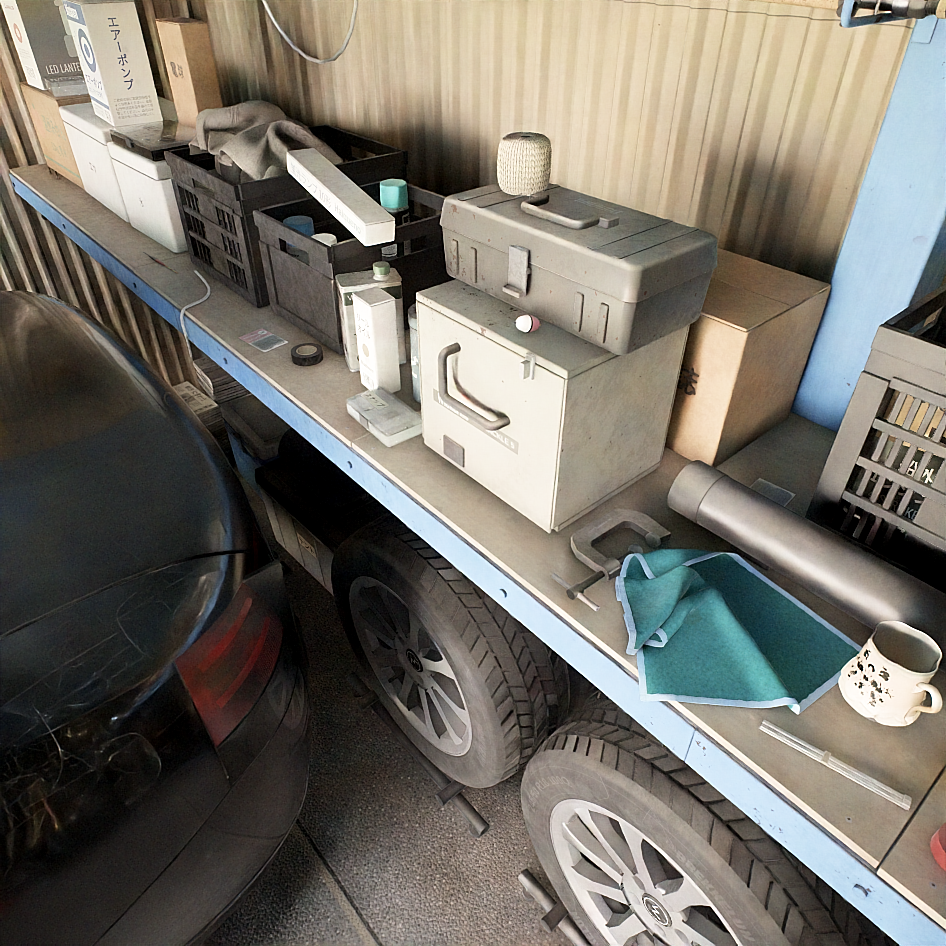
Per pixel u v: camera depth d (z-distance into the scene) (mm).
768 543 925
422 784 1899
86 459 1278
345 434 1218
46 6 2165
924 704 802
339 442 1222
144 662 1028
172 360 3240
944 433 900
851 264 1102
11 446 1294
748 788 758
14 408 1392
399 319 1353
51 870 958
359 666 2198
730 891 1041
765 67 1201
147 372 1540
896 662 806
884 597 836
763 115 1247
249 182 1460
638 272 802
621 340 855
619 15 1382
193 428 1389
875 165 1022
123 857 1040
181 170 1614
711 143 1329
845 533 982
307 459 2211
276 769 1281
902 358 827
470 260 1000
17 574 1065
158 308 1741
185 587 1101
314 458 2194
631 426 1011
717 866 1052
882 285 1080
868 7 832
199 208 1797
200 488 1244
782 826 741
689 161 1393
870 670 757
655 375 987
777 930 1015
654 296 841
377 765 1941
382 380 1295
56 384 1471
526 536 1018
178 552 1133
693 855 1075
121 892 1063
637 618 877
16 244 2617
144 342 3121
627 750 1218
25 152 2512
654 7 1323
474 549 1014
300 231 1452
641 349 930
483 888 1696
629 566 962
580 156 1566
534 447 954
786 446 1196
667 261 828
